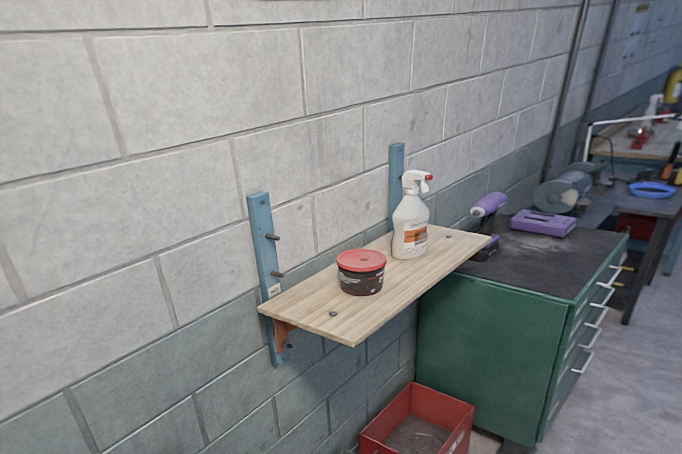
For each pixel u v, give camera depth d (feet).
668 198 8.242
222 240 3.195
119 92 2.394
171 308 3.069
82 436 2.876
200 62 2.674
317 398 4.841
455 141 5.357
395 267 4.034
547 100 7.203
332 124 3.674
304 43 3.207
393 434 6.443
